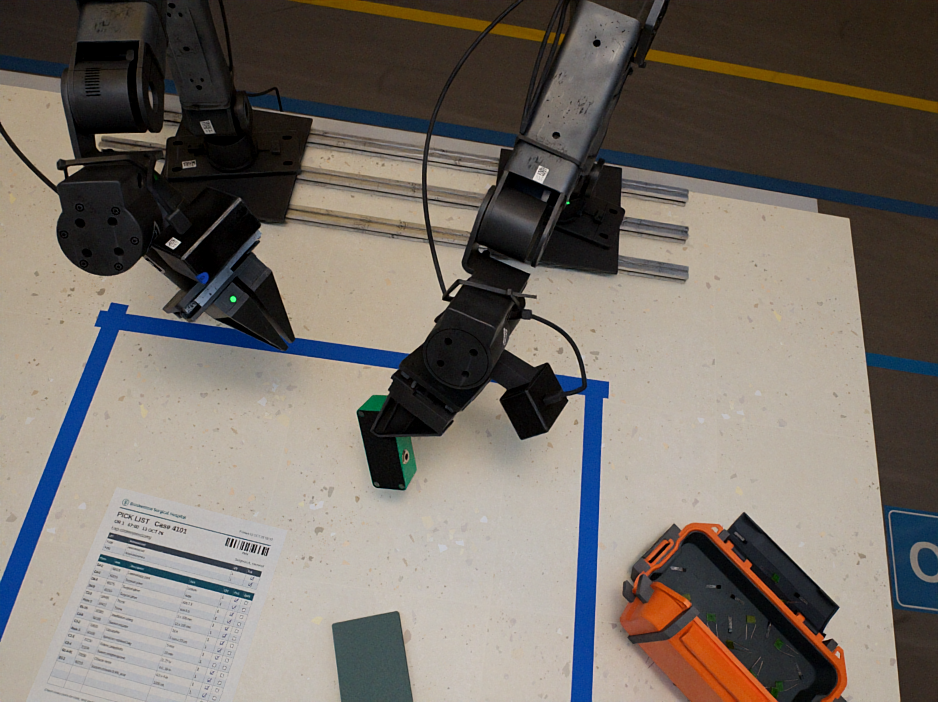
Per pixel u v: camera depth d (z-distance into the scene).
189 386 0.930
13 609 0.803
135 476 0.877
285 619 0.828
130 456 0.886
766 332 1.044
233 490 0.882
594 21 0.621
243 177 1.036
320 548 0.864
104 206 0.511
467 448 0.931
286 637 0.820
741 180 2.170
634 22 0.617
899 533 1.763
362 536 0.874
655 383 0.994
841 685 0.810
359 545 0.869
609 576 0.882
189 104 0.882
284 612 0.831
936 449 1.866
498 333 0.604
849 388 1.020
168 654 0.800
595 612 0.863
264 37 2.225
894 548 1.746
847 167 2.234
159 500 0.867
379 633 0.792
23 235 0.996
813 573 0.907
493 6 2.373
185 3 0.752
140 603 0.819
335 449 0.915
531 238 0.604
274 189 1.033
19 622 0.798
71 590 0.817
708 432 0.972
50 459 0.875
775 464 0.962
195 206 0.556
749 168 2.193
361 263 1.027
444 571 0.866
